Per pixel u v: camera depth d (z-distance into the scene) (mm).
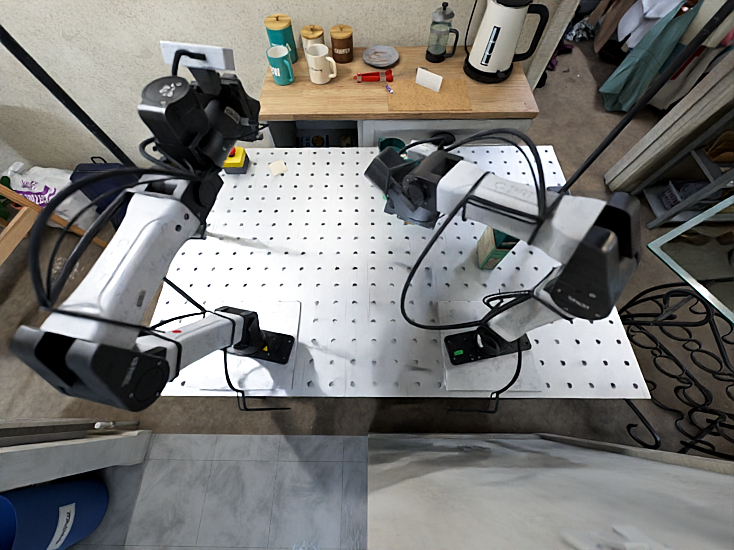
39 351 276
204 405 1418
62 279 302
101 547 1190
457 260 801
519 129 1051
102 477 1295
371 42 1178
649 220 1854
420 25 1124
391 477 562
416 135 1086
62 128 1557
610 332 707
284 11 1088
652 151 1675
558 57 2656
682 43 1881
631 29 2156
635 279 1676
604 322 718
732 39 1820
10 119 1510
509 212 328
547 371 670
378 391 656
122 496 1264
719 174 1496
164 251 353
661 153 1656
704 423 1351
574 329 711
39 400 1440
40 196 1588
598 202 311
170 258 365
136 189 358
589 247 281
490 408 1393
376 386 661
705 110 1418
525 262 795
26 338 275
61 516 1047
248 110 451
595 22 2500
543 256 802
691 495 461
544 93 2432
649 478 571
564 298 351
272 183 935
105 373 282
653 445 1204
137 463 1286
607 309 317
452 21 1112
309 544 1183
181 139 356
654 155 1672
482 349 657
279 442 1344
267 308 739
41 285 263
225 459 1318
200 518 1226
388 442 1110
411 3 1063
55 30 1148
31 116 1493
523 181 922
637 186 1910
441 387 658
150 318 1618
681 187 1779
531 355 678
